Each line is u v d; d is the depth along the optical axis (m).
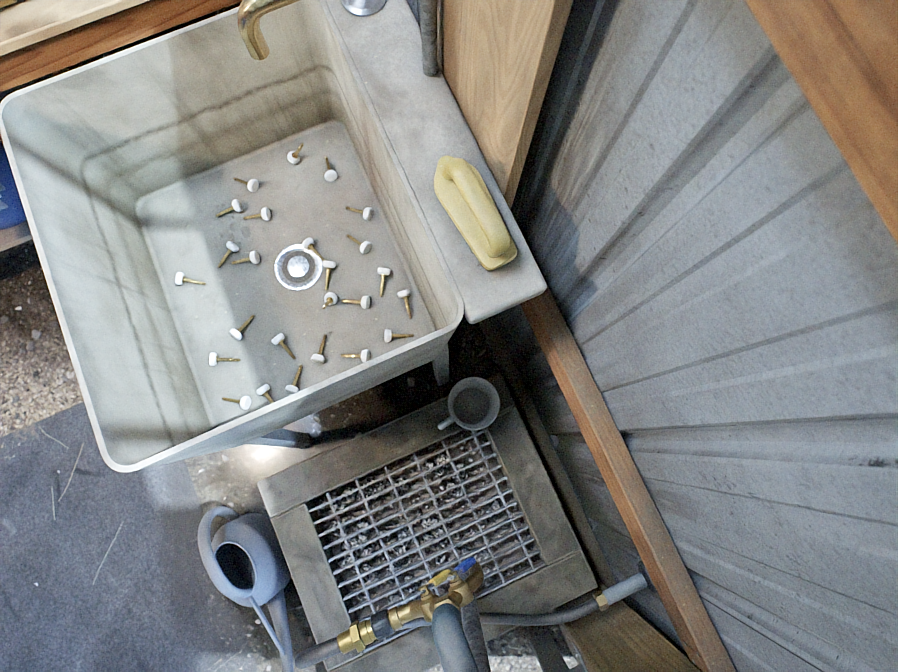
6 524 1.490
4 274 1.623
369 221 1.078
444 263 0.739
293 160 1.085
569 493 1.473
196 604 1.452
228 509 1.406
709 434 0.649
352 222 1.077
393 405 1.554
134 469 0.686
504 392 1.374
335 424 1.544
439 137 0.774
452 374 1.575
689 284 0.530
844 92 0.251
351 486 1.397
